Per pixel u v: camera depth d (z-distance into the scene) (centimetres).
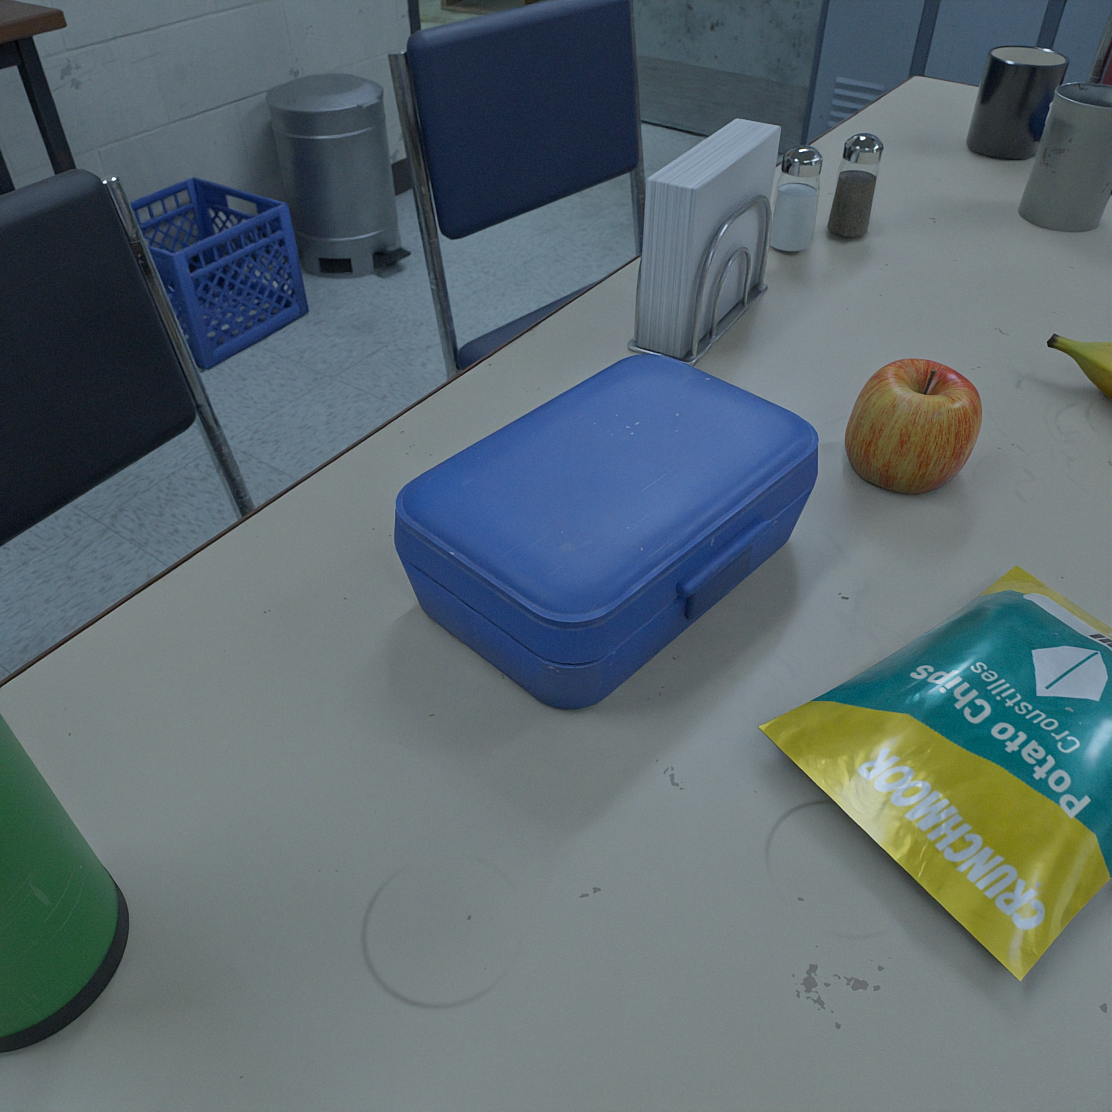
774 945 35.6
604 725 43.4
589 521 42.8
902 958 35.1
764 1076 32.1
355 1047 32.9
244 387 204.5
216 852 38.6
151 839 39.1
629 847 38.7
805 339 69.8
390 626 48.2
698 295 64.0
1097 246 82.1
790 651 46.7
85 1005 33.3
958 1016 33.5
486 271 245.9
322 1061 32.5
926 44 239.8
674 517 42.9
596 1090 31.8
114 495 176.5
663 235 61.7
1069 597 49.4
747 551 46.1
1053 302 74.2
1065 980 34.4
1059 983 34.3
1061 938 35.6
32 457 73.5
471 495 44.2
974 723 38.2
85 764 41.9
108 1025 33.4
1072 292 75.5
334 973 34.9
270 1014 33.7
